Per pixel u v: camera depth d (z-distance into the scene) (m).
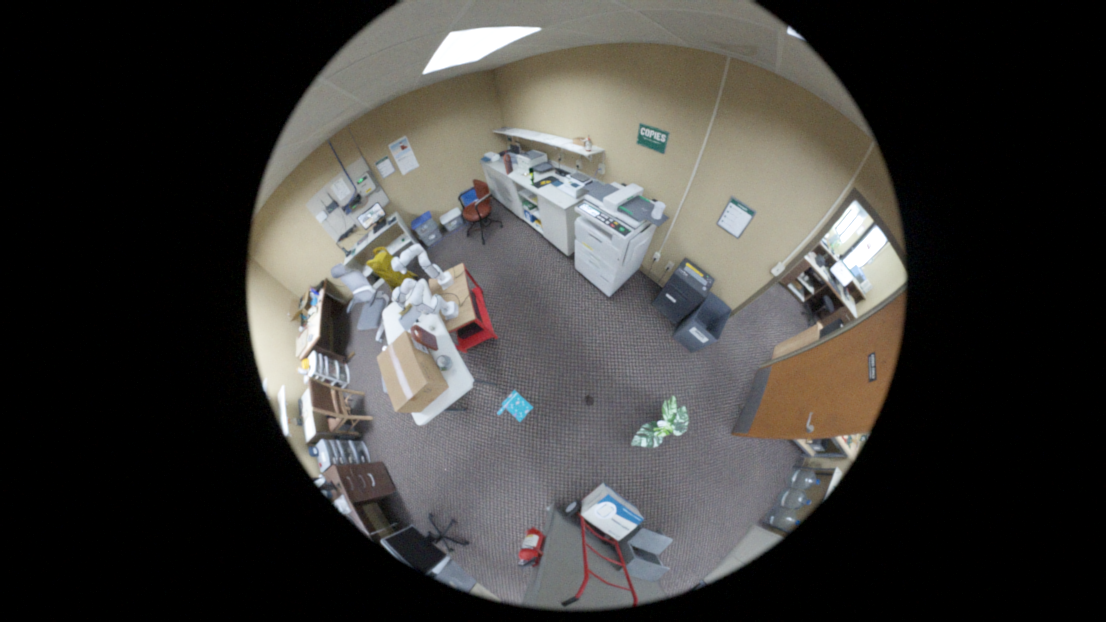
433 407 0.958
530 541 0.478
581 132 1.796
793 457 0.863
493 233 2.960
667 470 1.206
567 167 2.316
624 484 1.166
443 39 0.360
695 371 1.768
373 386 1.483
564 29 0.582
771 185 0.831
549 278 2.460
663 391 1.680
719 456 1.192
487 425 1.478
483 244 2.804
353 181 1.393
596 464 1.301
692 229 1.600
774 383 1.234
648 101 1.101
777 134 0.597
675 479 1.135
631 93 1.136
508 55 1.133
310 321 1.122
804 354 1.032
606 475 1.232
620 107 1.300
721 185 1.146
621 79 1.085
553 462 1.312
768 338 1.886
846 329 0.628
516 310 2.206
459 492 1.006
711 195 1.263
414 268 2.576
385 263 1.831
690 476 1.126
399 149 1.728
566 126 1.869
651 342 1.985
